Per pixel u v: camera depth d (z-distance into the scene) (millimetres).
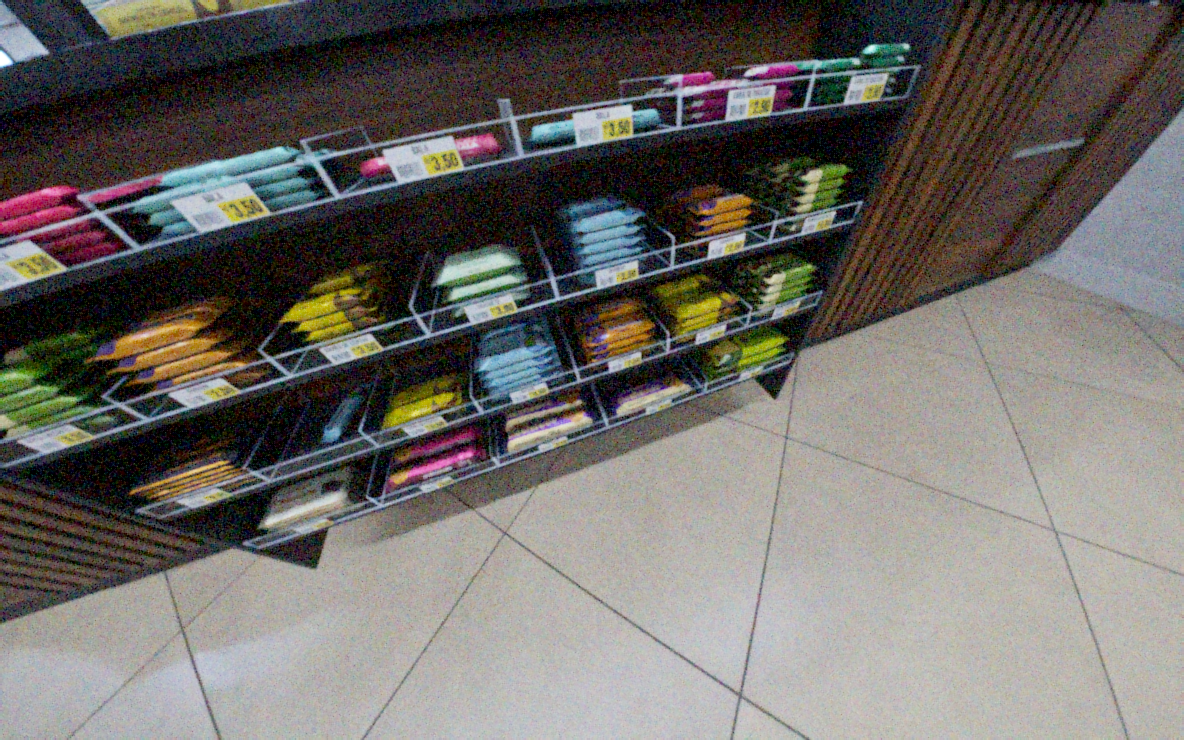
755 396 974
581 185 473
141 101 271
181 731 528
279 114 314
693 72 418
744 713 494
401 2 267
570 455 896
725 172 535
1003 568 582
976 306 1164
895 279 921
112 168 291
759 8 390
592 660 568
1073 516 626
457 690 553
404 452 595
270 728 528
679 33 384
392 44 310
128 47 226
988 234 973
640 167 483
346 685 568
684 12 370
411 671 578
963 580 579
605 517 760
